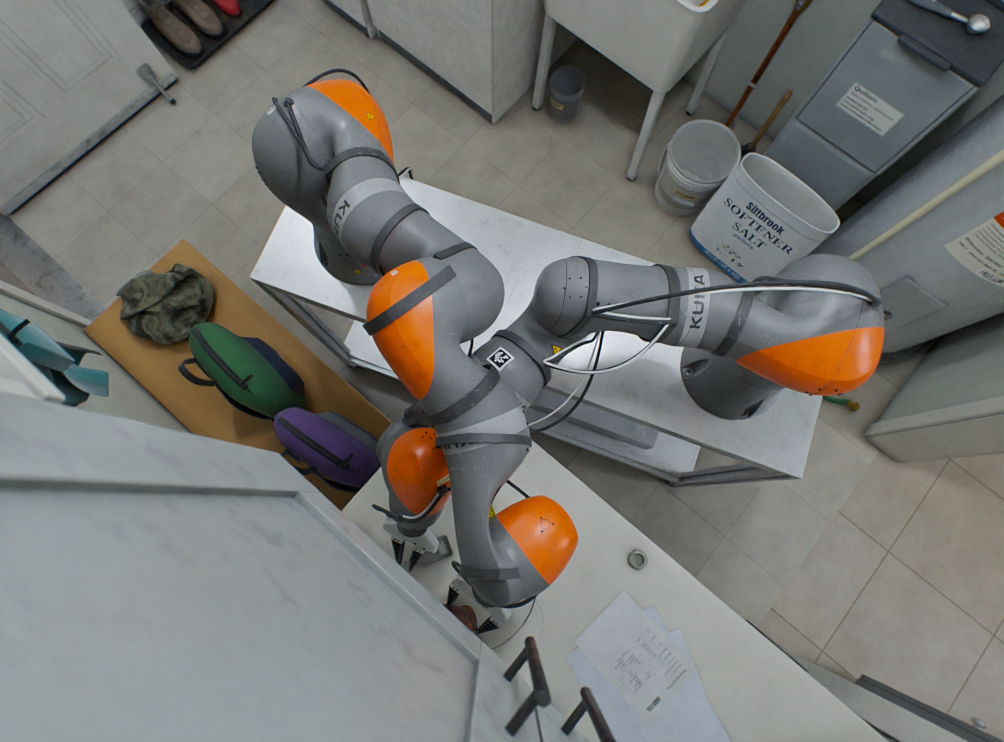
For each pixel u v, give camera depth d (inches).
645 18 64.66
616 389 49.55
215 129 93.50
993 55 51.98
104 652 7.74
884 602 78.67
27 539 8.52
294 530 18.54
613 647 44.03
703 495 81.54
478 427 30.08
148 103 93.72
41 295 86.66
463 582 37.58
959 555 80.22
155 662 8.32
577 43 98.26
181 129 93.41
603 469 82.15
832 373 33.42
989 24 51.66
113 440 13.09
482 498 30.09
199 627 9.90
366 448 55.99
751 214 74.87
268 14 98.64
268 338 67.12
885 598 78.79
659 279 34.32
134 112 92.90
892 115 59.42
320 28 98.16
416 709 13.73
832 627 77.85
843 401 83.88
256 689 9.60
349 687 12.14
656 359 50.21
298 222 52.61
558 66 97.17
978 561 80.07
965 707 75.87
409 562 45.27
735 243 81.51
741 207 75.28
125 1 92.74
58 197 90.38
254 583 13.00
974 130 57.39
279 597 13.36
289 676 10.73
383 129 36.82
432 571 45.14
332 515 22.77
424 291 29.03
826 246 83.00
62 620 7.66
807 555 79.91
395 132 93.87
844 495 81.83
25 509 9.10
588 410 74.03
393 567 22.97
